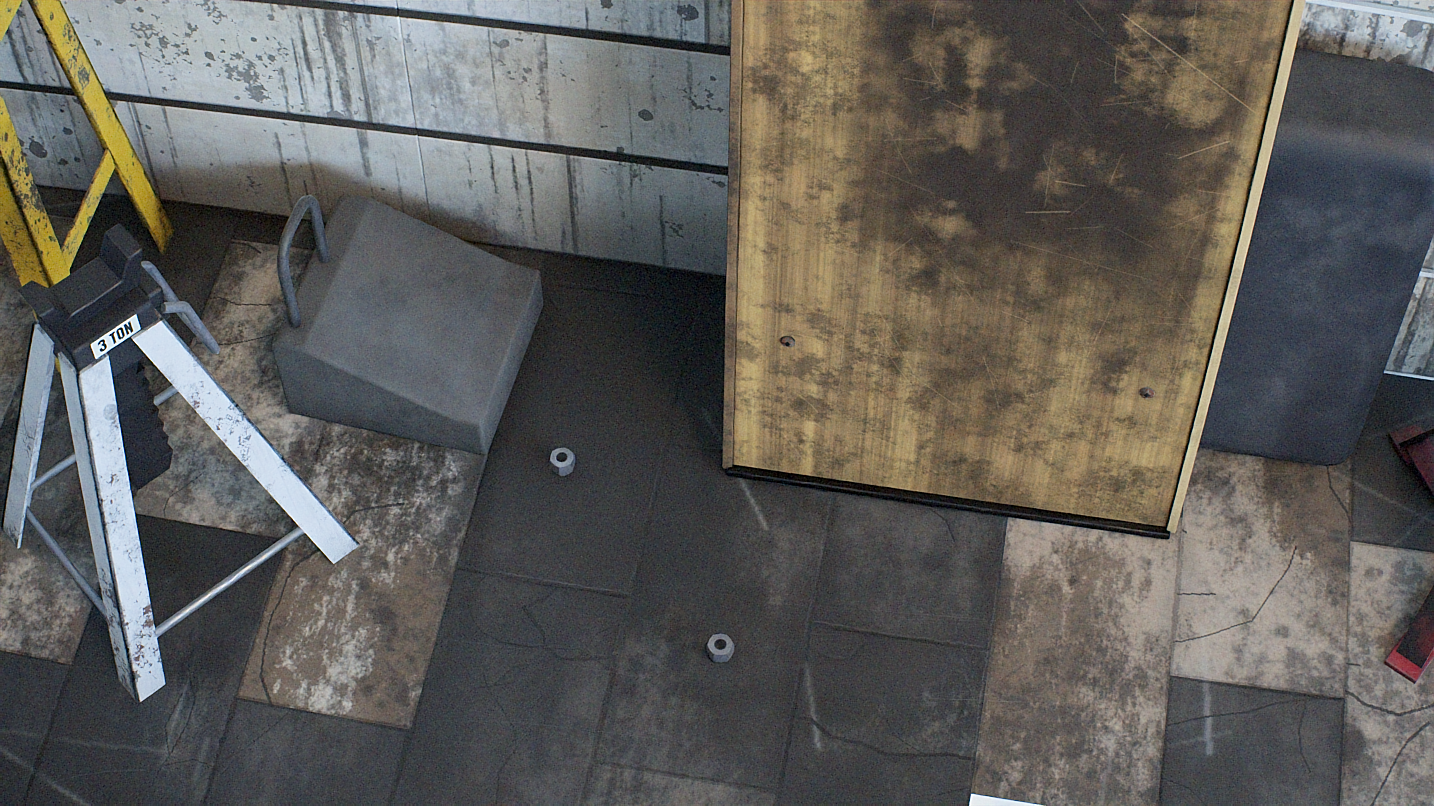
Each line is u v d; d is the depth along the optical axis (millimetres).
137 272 1568
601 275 1989
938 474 1820
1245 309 1701
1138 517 1815
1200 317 1637
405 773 1700
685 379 1921
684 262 1977
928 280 1661
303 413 1894
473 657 1761
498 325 1896
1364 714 1721
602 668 1755
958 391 1743
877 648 1764
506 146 1895
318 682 1747
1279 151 1562
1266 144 1501
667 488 1855
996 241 1619
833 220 1634
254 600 1792
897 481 1835
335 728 1723
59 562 1812
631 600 1792
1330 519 1831
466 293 1903
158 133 1962
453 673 1753
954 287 1661
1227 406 1801
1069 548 1818
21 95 1952
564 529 1832
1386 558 1807
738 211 1645
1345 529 1825
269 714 1730
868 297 1685
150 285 1595
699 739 1718
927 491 1838
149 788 1690
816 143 1582
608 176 1903
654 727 1724
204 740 1716
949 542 1822
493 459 1873
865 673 1751
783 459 1841
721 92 1795
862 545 1821
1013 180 1573
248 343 1947
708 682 1747
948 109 1536
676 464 1869
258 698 1738
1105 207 1575
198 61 1875
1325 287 1663
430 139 1905
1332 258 1636
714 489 1854
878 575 1804
